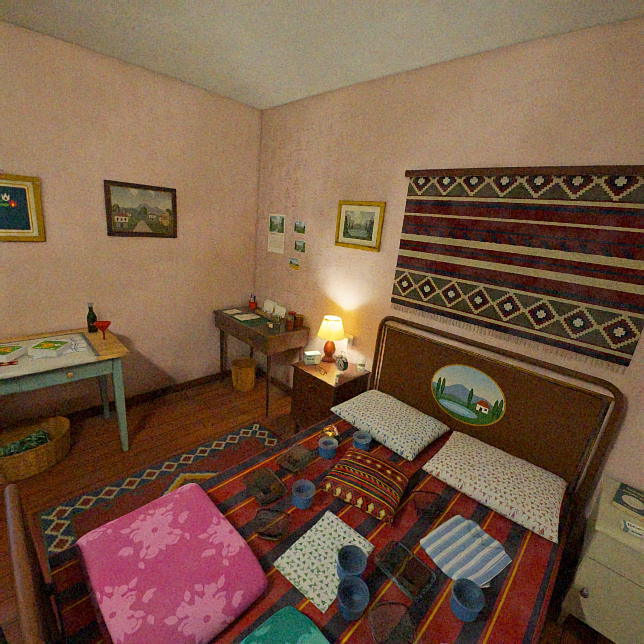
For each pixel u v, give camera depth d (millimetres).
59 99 1926
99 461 2106
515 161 1606
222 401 2963
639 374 1385
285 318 2983
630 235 1338
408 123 1968
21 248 1990
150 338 2738
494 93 1622
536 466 1574
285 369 3196
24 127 1849
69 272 2209
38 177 1958
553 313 1580
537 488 1404
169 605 858
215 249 2951
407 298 2140
